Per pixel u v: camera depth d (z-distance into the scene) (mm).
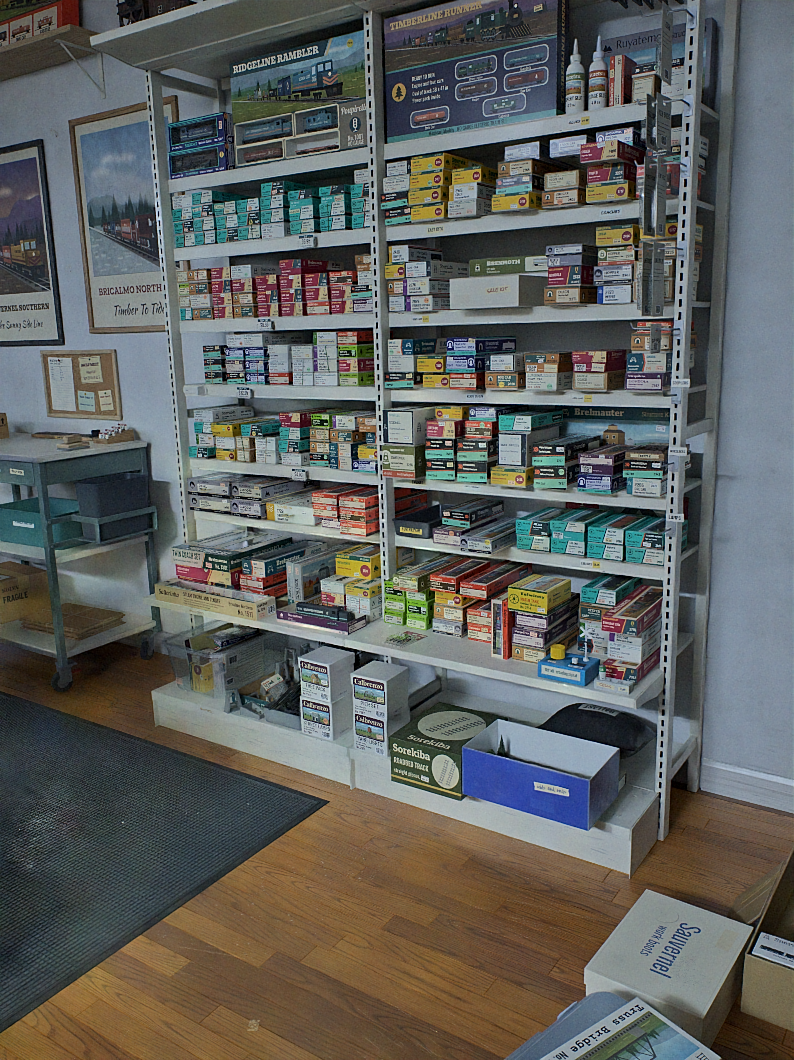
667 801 2208
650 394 2046
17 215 3589
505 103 2107
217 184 2632
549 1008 1678
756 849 2166
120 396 3466
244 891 2057
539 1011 1671
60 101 3329
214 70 2782
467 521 2357
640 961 1644
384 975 1776
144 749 2768
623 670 2050
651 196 1880
